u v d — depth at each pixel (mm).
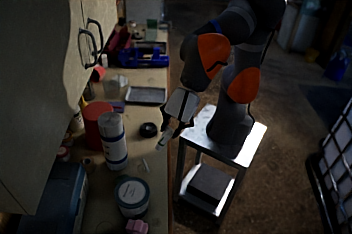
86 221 906
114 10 1156
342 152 1707
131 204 847
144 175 1099
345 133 1719
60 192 812
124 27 2290
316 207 1929
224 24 800
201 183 1784
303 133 2646
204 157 2296
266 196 2004
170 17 5235
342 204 1589
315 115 2918
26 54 400
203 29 822
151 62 1782
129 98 1517
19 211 426
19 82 384
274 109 2945
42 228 703
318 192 2048
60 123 577
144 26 2475
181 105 812
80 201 845
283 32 4283
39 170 465
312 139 2581
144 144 1242
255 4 882
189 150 2350
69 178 860
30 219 721
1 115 335
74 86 669
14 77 367
